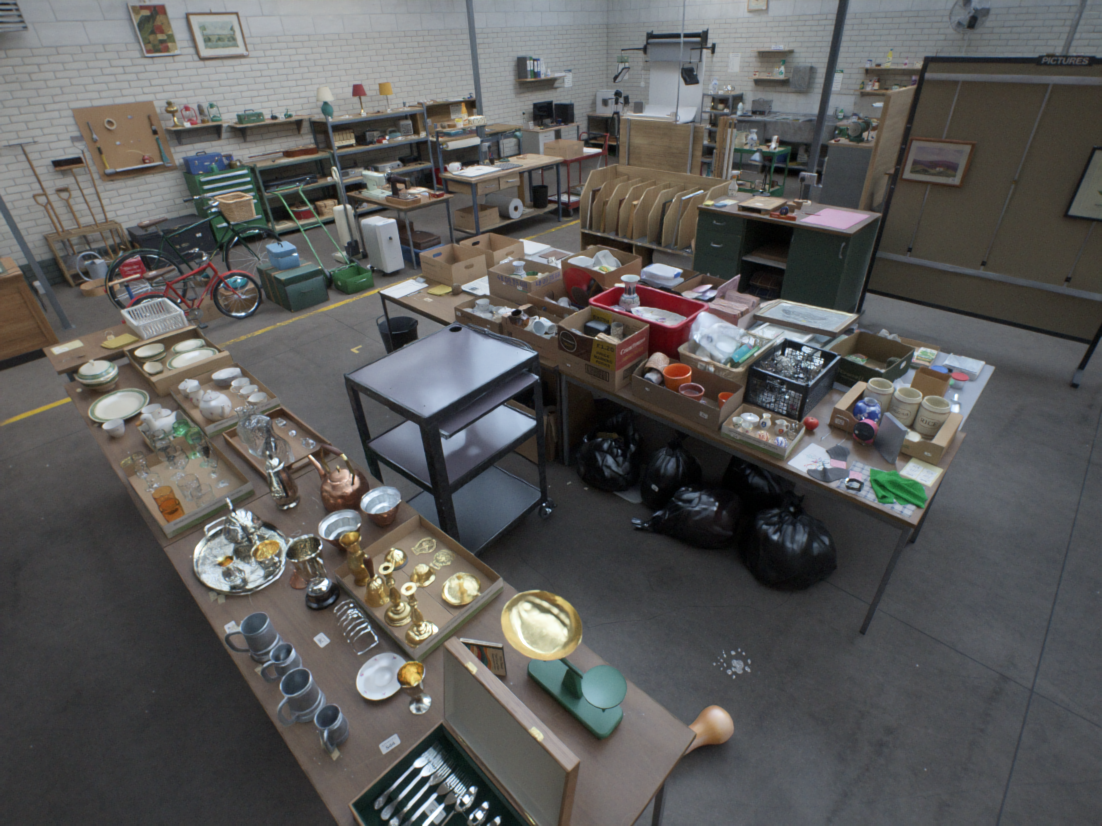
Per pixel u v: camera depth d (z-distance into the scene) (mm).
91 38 6204
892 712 2217
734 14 9930
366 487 2262
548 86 11117
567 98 11584
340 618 1834
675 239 5644
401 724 1542
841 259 4536
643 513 3188
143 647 2580
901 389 2594
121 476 2485
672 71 11123
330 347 5056
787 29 9470
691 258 5807
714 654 2456
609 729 1483
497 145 10739
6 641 2626
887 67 8596
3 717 2320
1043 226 4016
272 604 1888
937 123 4185
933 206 4425
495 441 2685
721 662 2424
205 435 2726
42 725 2288
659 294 3303
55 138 6285
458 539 2590
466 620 1803
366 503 2162
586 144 12459
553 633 1563
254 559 1968
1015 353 4529
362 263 6924
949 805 1942
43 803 2045
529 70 10306
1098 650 2392
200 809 2017
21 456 3851
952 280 4549
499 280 3744
